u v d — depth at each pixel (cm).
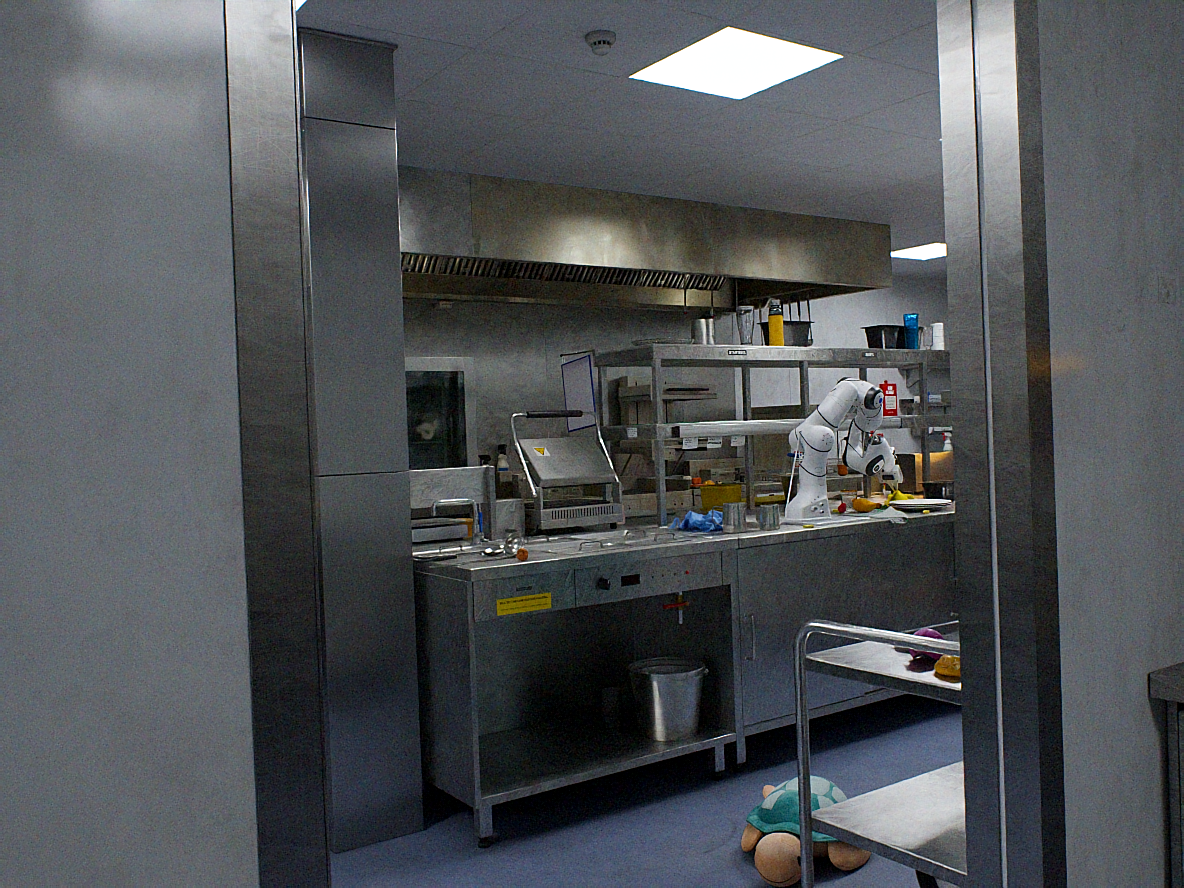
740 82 400.2
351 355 338.2
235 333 84.4
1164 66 168.5
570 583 346.0
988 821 152.8
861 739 432.7
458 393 586.9
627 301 760.2
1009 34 145.4
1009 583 148.6
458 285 678.5
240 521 84.4
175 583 81.5
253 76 85.1
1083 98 154.8
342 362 336.5
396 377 347.0
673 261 594.0
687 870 310.5
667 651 418.9
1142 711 161.9
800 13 334.2
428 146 470.6
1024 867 148.2
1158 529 165.3
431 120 432.3
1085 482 153.6
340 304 336.3
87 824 77.7
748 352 462.1
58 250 77.1
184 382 82.1
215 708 83.1
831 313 894.1
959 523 155.1
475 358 699.3
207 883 82.5
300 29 328.8
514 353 716.4
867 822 205.6
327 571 332.7
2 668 74.7
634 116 437.5
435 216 510.1
